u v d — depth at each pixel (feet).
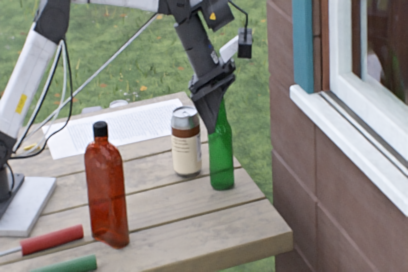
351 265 6.892
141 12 18.543
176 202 7.430
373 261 6.545
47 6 6.943
